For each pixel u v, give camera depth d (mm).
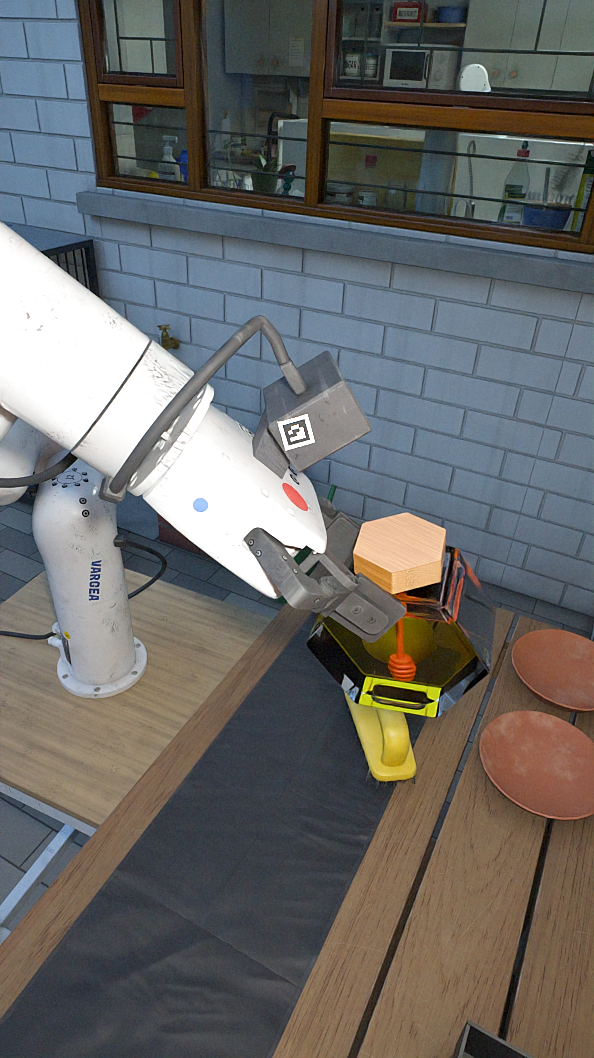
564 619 2234
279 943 578
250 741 751
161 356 341
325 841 657
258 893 612
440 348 2027
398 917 601
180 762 725
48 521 749
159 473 342
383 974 1057
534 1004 549
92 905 597
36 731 860
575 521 2103
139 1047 512
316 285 2113
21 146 2372
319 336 2198
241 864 634
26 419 334
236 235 2096
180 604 1074
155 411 330
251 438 395
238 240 2161
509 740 762
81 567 794
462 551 2360
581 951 584
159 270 2362
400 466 2302
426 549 393
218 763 725
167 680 940
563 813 684
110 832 656
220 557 356
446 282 1921
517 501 2162
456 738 767
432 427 2172
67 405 320
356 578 377
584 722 794
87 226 2412
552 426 1988
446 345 2014
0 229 307
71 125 2236
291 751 742
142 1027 523
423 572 386
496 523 2238
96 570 807
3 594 2218
